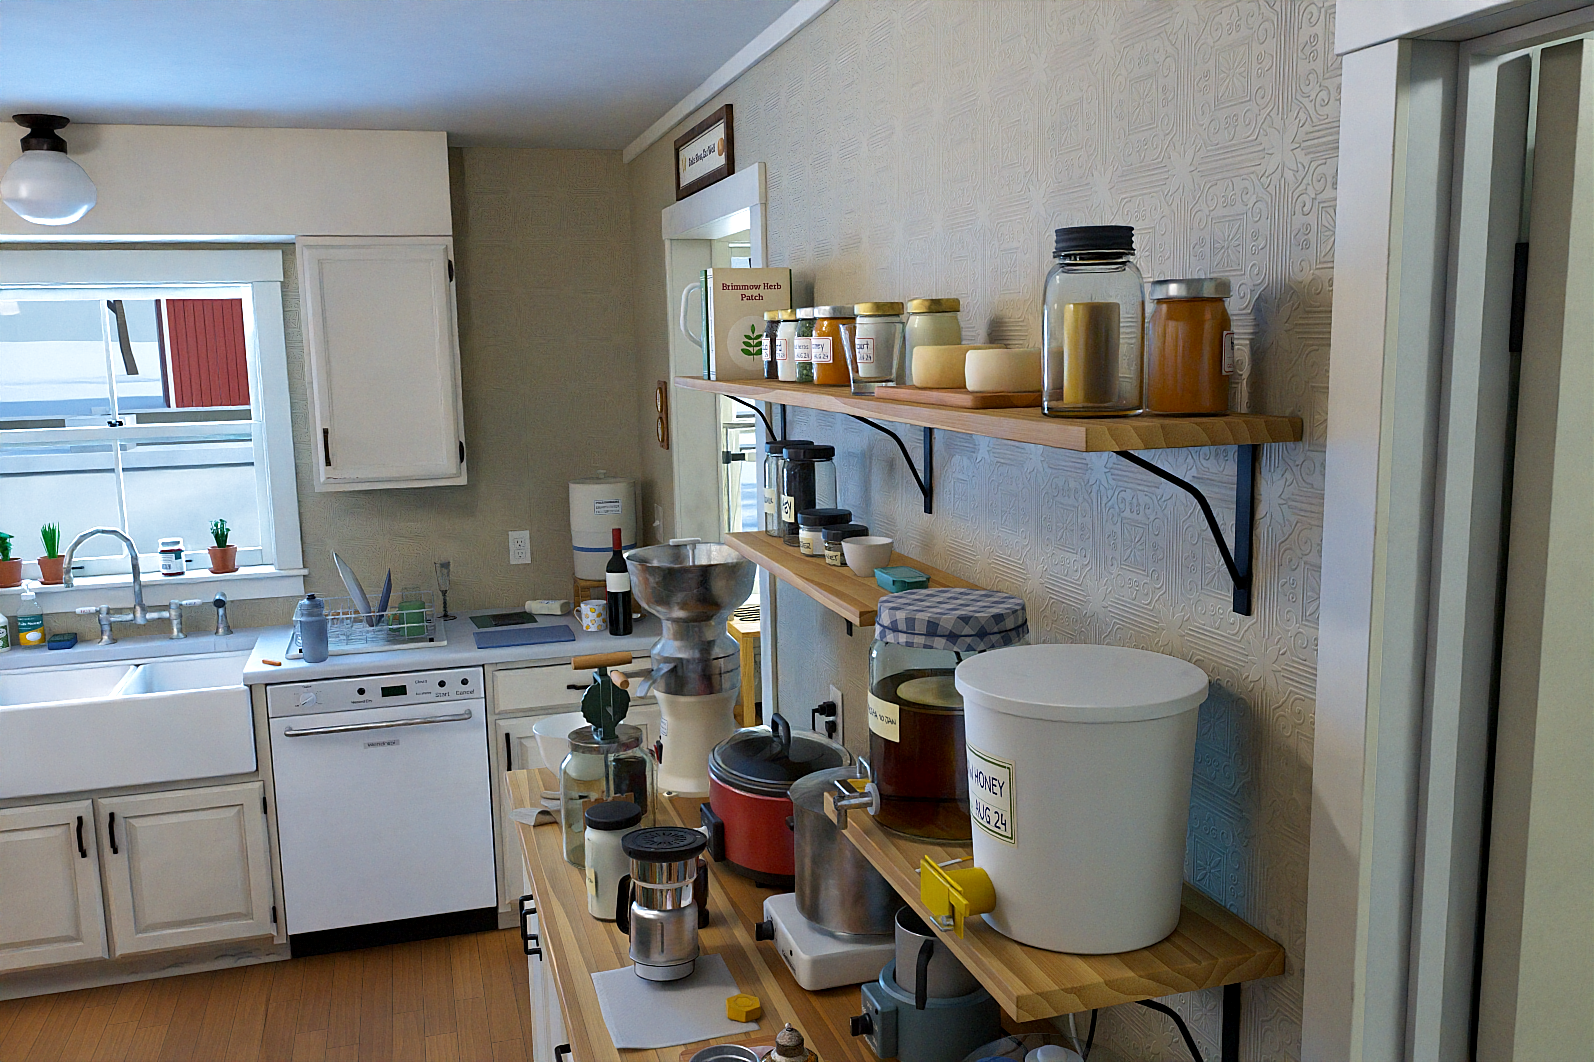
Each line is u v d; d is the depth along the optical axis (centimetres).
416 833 391.1
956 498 196.8
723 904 216.0
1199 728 139.2
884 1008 165.3
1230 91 127.1
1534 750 113.1
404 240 397.4
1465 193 106.8
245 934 381.6
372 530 436.1
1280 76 119.9
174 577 418.7
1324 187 115.3
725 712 269.3
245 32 264.7
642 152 417.2
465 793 393.6
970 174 184.7
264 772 378.6
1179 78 135.1
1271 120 121.5
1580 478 110.3
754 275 249.8
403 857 391.1
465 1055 340.3
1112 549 154.0
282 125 378.0
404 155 391.7
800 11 247.7
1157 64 138.7
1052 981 121.7
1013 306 174.6
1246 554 128.6
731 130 307.2
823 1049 171.6
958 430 139.7
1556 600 111.4
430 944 403.4
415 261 397.6
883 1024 165.4
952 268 192.7
